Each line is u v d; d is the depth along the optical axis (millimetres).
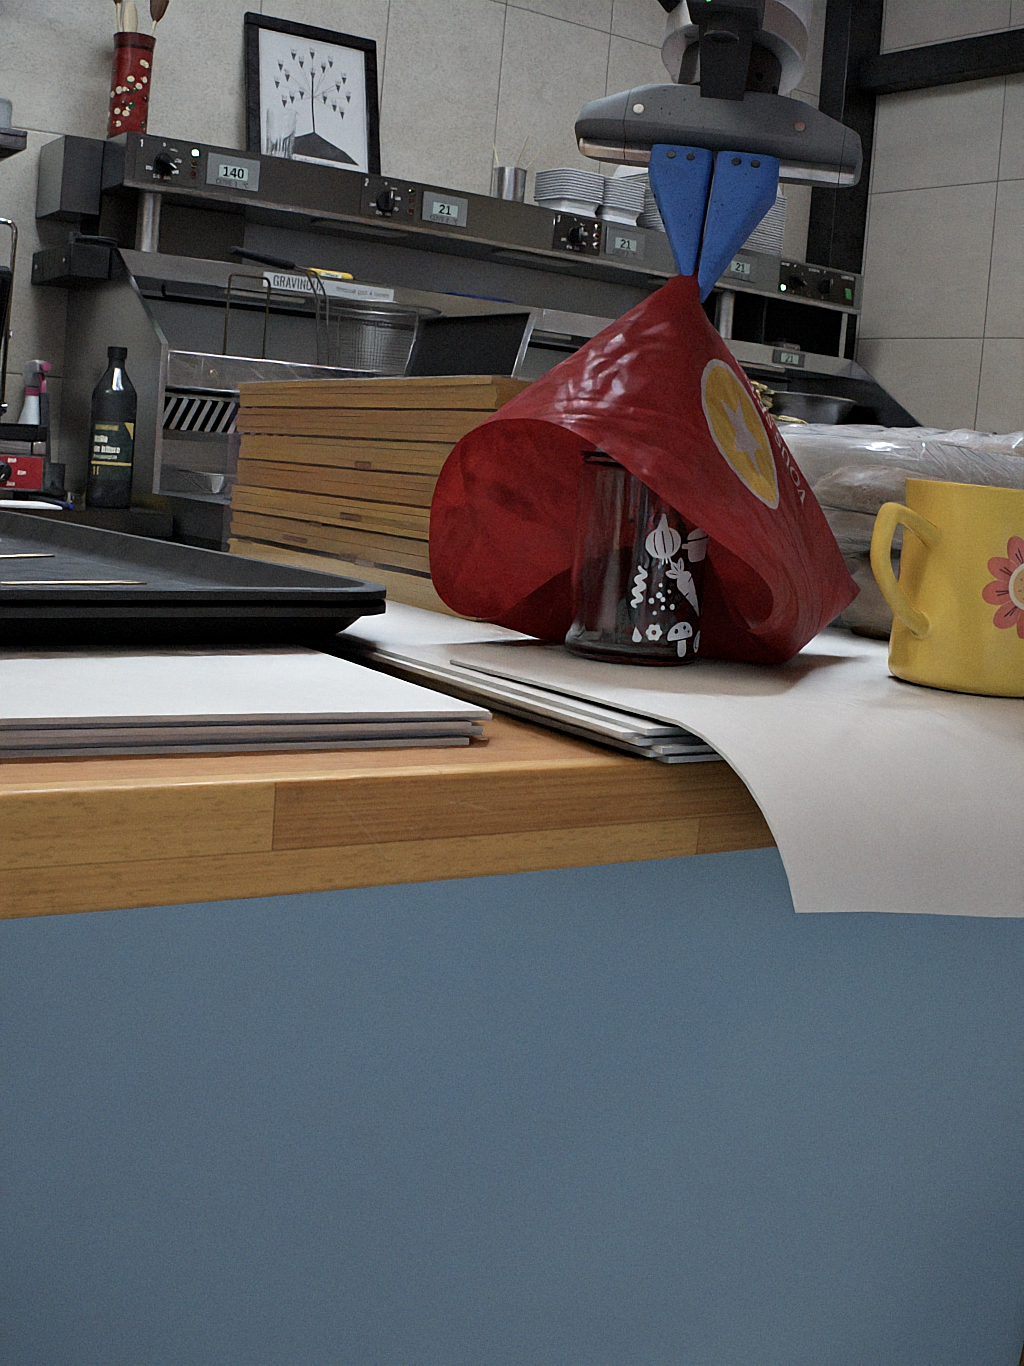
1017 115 3715
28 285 3031
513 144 3605
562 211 3362
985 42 3689
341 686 610
